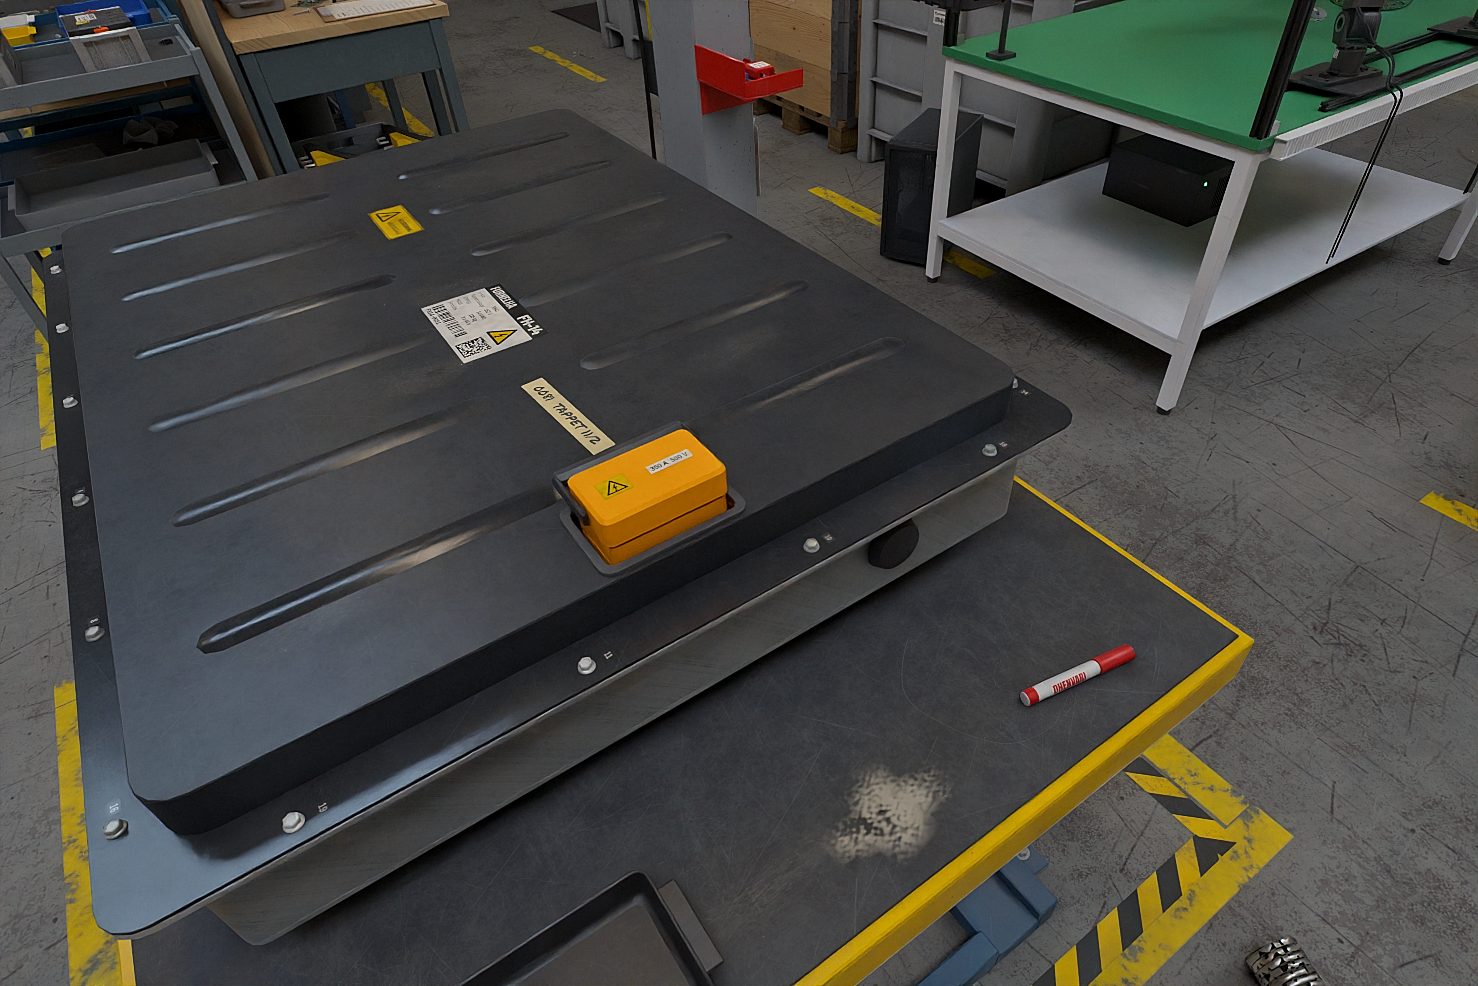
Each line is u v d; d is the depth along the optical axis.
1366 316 2.692
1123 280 2.469
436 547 0.706
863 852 0.748
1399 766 1.552
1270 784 1.537
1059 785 0.791
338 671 0.618
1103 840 1.474
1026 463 2.232
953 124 2.628
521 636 0.647
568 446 0.806
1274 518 2.040
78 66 2.350
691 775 0.811
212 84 2.331
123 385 0.921
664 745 0.836
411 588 0.677
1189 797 1.525
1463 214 2.811
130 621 0.664
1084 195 2.920
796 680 0.887
